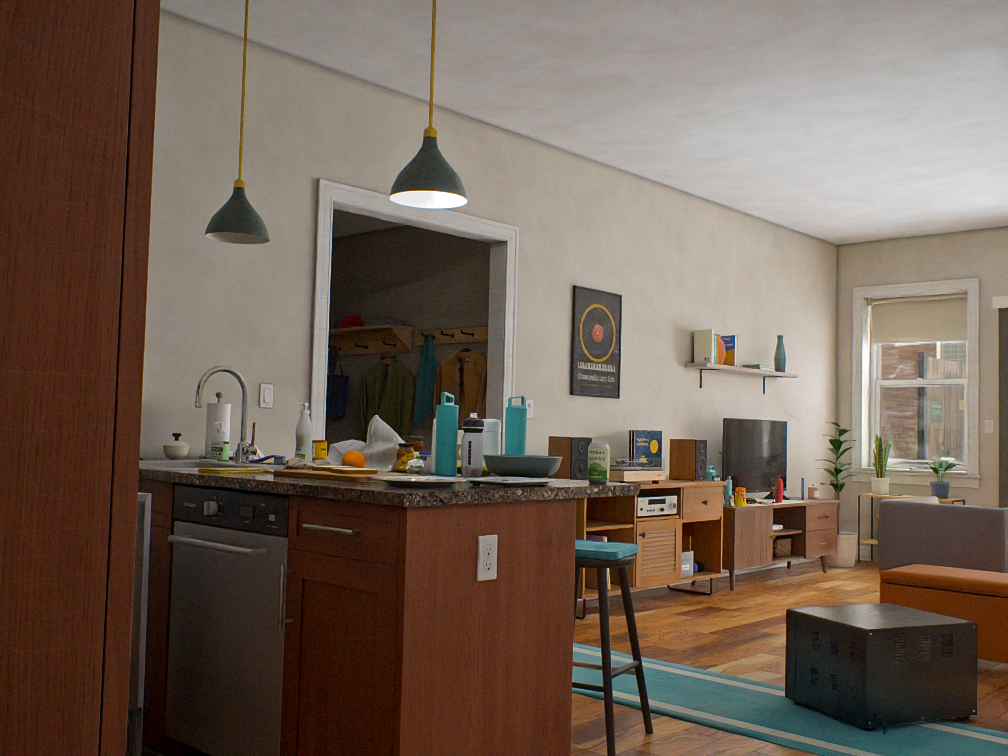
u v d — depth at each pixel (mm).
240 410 4619
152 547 3179
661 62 4830
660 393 7114
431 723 2419
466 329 6349
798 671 3989
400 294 6828
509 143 5998
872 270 9025
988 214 7862
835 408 9173
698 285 7507
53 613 636
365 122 5191
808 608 4091
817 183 7044
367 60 4905
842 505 9087
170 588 3103
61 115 645
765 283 8258
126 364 676
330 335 7284
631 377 6862
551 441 5940
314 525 2549
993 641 4643
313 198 4941
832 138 5980
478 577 2540
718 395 7687
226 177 4587
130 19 681
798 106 5419
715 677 4433
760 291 8194
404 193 3267
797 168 6666
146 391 4284
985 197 7320
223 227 3819
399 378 6653
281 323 4791
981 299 8376
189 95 4458
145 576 2873
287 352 4813
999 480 8120
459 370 6230
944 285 8574
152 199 4320
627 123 5794
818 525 7808
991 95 5169
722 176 6921
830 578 7695
